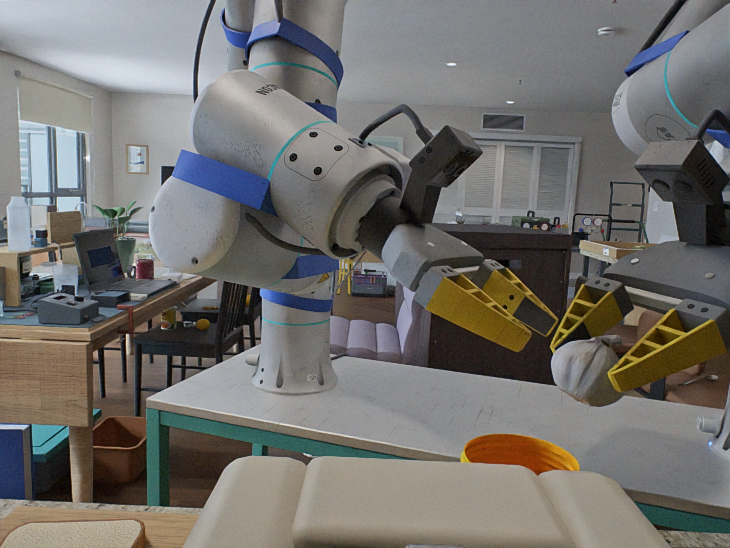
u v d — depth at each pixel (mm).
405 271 409
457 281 410
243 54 791
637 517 210
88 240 2292
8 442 2053
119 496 2228
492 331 387
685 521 704
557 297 2408
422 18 4313
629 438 873
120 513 488
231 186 494
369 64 5972
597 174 8665
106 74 7209
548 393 1058
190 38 5219
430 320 2301
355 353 1893
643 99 552
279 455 2625
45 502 532
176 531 466
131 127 8657
